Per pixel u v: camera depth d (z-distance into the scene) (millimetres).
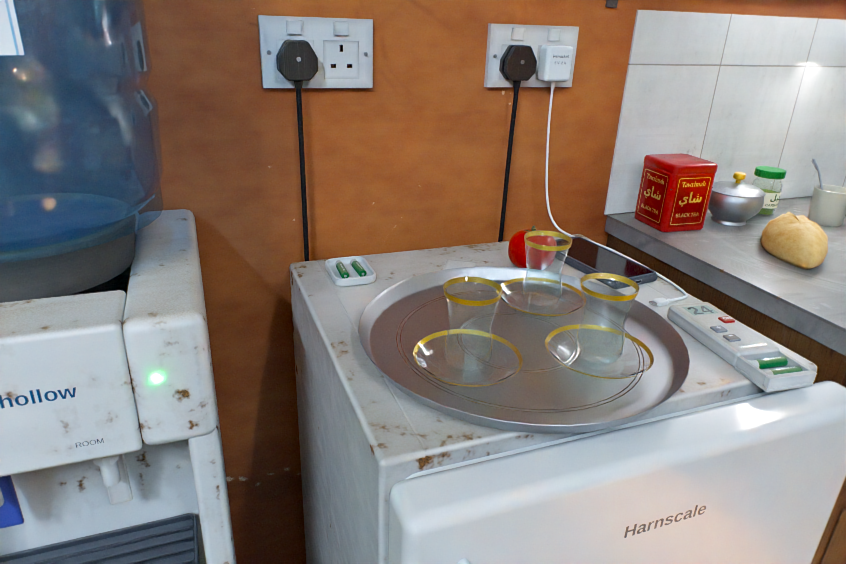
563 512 471
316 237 895
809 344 738
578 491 469
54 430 508
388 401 545
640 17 939
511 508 449
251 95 788
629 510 501
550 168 993
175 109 763
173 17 724
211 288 869
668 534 536
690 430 528
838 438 576
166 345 514
